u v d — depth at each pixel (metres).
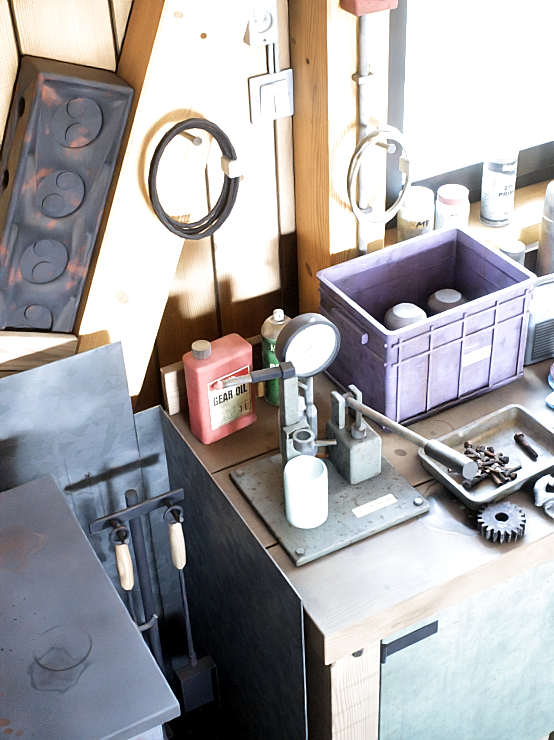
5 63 1.699
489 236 2.216
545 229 2.156
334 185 1.950
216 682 2.168
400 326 2.023
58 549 1.611
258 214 2.080
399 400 1.903
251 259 2.128
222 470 1.887
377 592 1.654
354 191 1.979
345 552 1.722
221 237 2.067
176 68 1.711
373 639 1.651
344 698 1.761
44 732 1.361
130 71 1.742
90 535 2.058
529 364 2.094
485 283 2.062
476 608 1.819
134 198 1.796
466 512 1.783
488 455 1.862
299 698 1.760
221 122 1.937
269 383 1.998
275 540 1.748
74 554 1.602
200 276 2.089
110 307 1.884
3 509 1.683
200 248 2.055
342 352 1.986
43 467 1.919
